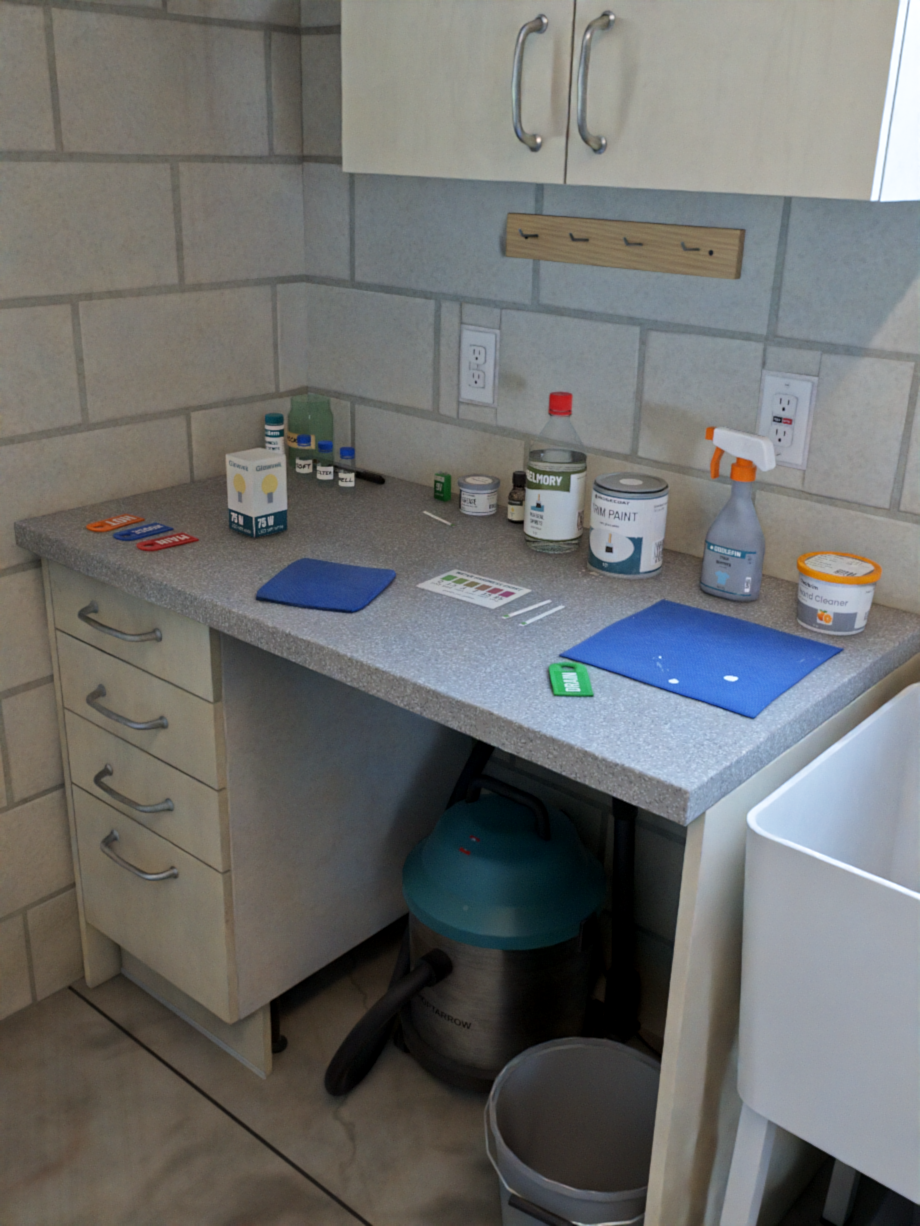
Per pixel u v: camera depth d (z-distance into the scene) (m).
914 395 1.530
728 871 1.261
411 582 1.648
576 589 1.639
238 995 1.901
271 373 2.195
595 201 1.759
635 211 1.721
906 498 1.570
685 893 1.221
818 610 1.505
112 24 1.790
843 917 1.109
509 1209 1.596
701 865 1.202
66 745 2.019
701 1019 1.312
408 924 2.088
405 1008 2.044
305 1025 2.126
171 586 1.616
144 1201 1.770
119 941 2.078
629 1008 1.997
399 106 1.558
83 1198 1.772
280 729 1.812
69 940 2.178
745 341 1.662
